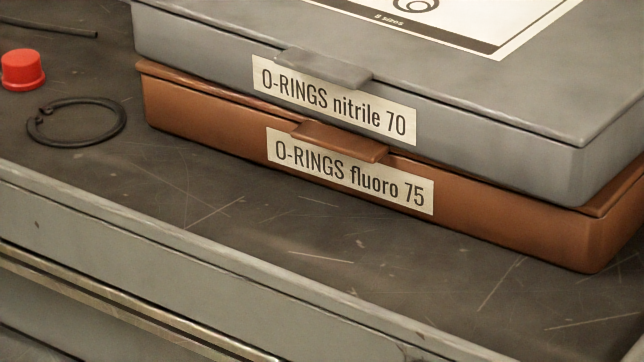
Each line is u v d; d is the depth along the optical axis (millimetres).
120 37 965
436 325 713
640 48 766
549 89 734
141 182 823
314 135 782
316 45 777
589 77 742
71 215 812
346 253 763
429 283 741
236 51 805
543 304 725
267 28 794
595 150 708
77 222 812
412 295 733
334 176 803
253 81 807
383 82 810
